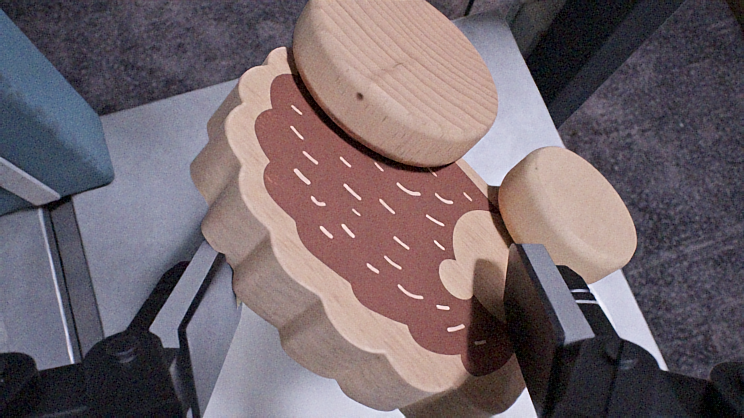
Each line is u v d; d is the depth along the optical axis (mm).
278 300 115
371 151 143
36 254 337
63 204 358
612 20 379
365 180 136
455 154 145
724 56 1241
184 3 1179
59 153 293
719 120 1197
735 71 1233
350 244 121
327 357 114
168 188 354
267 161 122
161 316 102
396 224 133
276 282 112
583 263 141
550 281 113
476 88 153
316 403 317
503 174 373
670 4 371
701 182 1155
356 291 115
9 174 290
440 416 121
